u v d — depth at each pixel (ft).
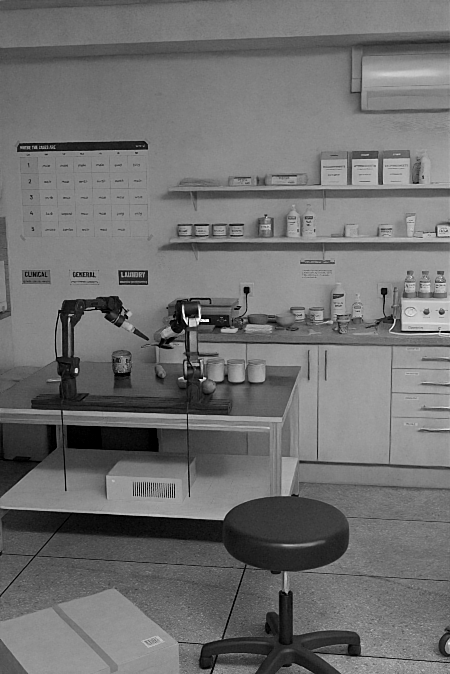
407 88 15.817
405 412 15.791
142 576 12.822
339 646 10.870
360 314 17.011
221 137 17.192
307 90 16.755
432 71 15.691
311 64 16.652
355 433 16.017
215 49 16.649
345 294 16.992
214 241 16.896
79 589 12.451
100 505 13.505
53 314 18.472
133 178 17.630
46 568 13.126
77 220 17.991
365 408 15.897
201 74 17.022
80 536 14.260
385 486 16.298
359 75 16.376
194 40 15.460
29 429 17.789
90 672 8.588
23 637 9.314
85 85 17.433
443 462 15.852
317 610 11.763
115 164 17.636
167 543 13.945
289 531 9.419
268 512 9.938
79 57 17.346
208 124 17.184
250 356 16.063
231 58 16.872
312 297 17.503
